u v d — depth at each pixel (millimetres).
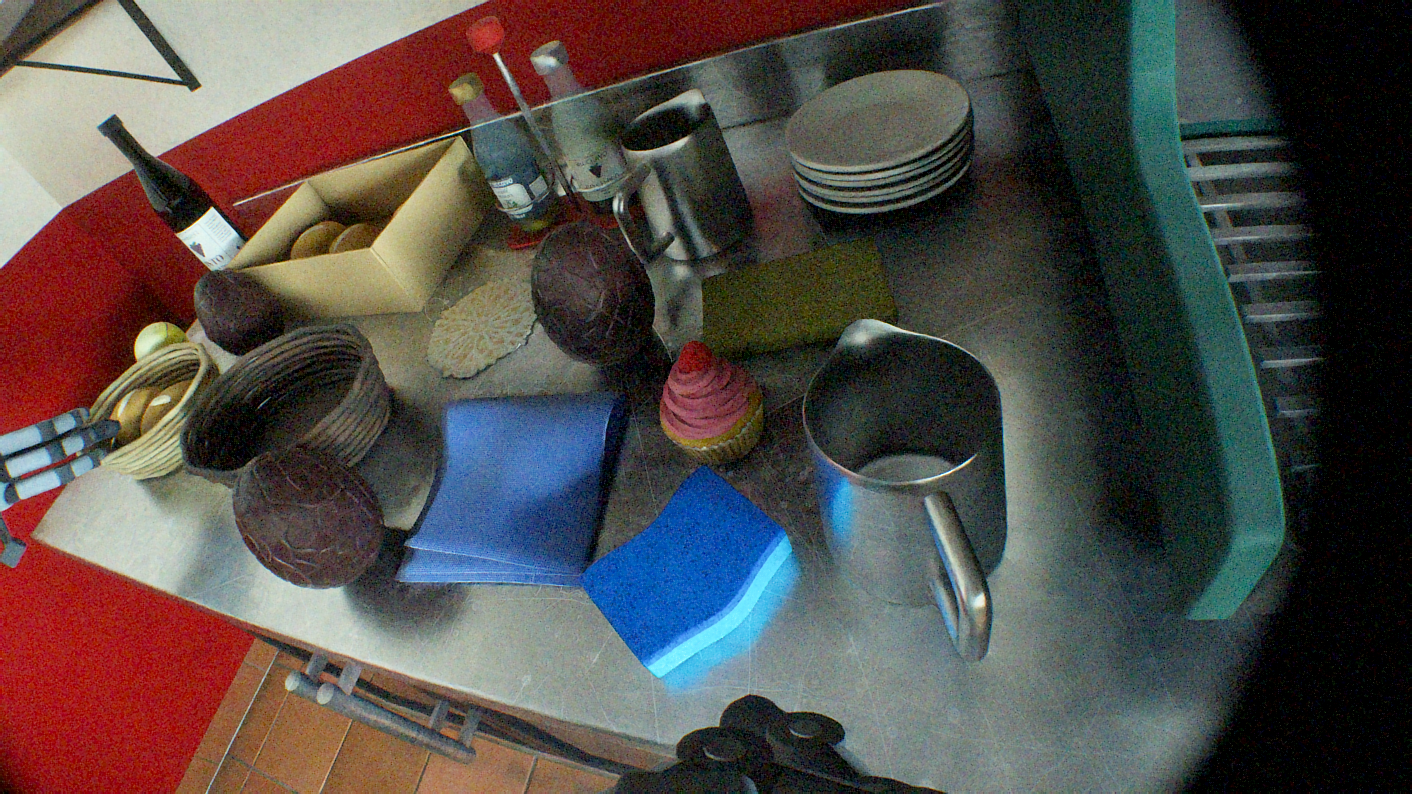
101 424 616
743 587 313
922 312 409
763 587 330
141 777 1295
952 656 275
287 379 654
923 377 290
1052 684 249
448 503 463
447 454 489
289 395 661
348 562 416
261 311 722
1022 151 467
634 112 689
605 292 424
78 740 1188
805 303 436
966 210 451
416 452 528
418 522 462
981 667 266
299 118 866
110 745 1247
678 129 541
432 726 769
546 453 435
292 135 896
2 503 527
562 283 422
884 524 253
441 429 534
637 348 471
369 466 541
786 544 331
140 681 1328
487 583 410
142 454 640
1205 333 192
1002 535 279
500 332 589
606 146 585
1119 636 248
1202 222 213
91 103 960
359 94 805
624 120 701
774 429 398
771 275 468
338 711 593
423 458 519
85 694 1219
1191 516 191
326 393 641
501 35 540
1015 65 530
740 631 324
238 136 928
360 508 423
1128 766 215
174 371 781
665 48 646
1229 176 242
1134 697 230
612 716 321
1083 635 255
